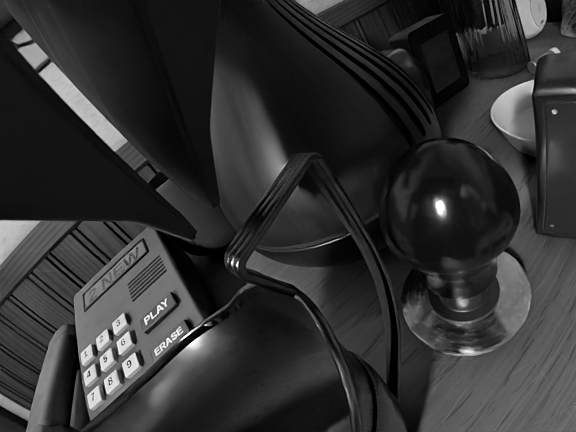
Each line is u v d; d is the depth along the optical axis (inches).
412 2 18.26
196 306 7.24
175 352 3.14
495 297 4.24
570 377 2.90
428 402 4.03
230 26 5.02
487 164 2.84
